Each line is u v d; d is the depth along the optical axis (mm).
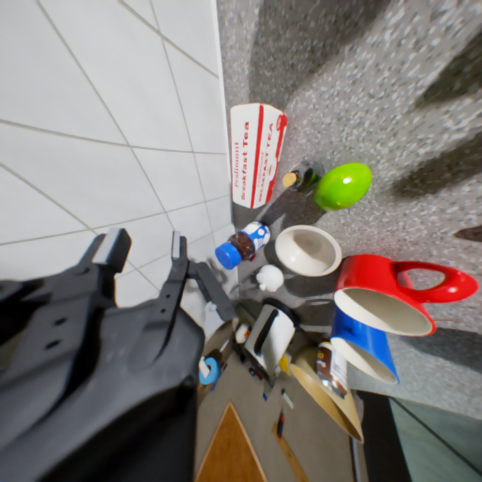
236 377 1483
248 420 1292
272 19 170
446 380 252
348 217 203
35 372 52
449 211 151
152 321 69
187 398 64
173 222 261
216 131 254
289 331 435
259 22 177
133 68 162
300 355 434
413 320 159
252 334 435
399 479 1222
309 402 1381
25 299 68
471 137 130
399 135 145
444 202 150
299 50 163
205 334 83
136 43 161
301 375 481
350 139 164
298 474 1150
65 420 52
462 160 136
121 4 152
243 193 232
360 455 1238
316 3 149
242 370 1525
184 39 186
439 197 150
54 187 152
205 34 200
